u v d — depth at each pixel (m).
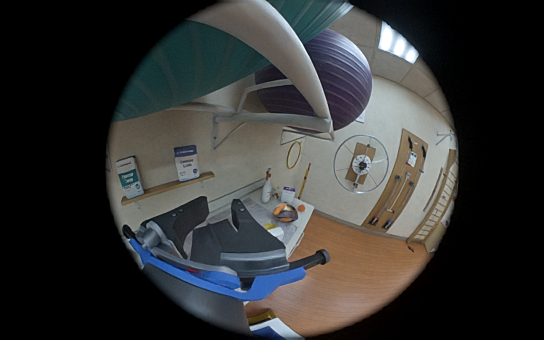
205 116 0.341
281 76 0.238
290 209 0.621
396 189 0.860
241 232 0.058
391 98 0.688
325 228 1.408
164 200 0.233
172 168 0.267
